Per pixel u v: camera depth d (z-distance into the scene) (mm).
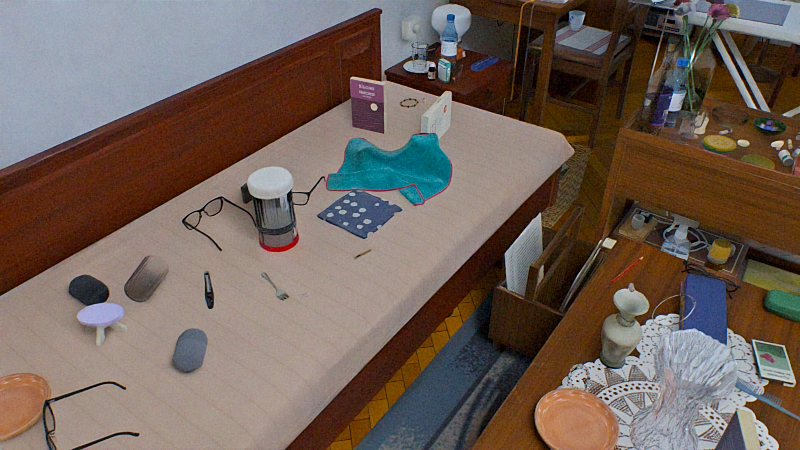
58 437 1163
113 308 1355
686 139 1885
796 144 1859
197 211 1673
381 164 1903
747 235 1825
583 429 1195
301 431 1304
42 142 1513
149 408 1214
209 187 1835
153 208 1799
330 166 1931
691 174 1834
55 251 1592
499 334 1928
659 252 1641
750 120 1982
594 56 2813
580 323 1436
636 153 1904
